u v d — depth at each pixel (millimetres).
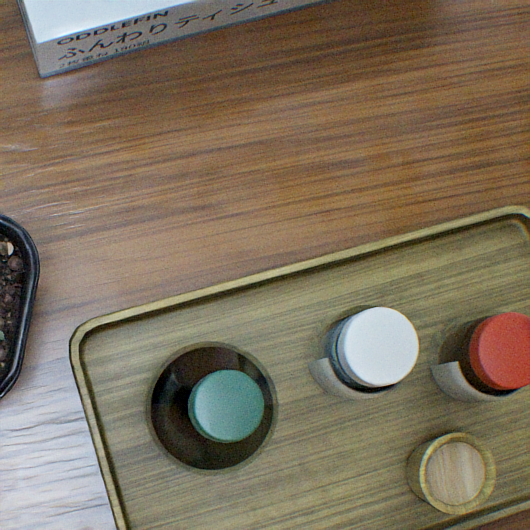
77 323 663
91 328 644
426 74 669
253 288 656
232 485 653
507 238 659
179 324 657
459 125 668
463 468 605
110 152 667
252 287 656
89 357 657
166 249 665
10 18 671
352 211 665
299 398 655
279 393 655
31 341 662
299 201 666
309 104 668
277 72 669
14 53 670
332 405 655
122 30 623
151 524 652
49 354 662
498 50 670
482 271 658
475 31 671
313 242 665
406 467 653
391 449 654
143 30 632
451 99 669
